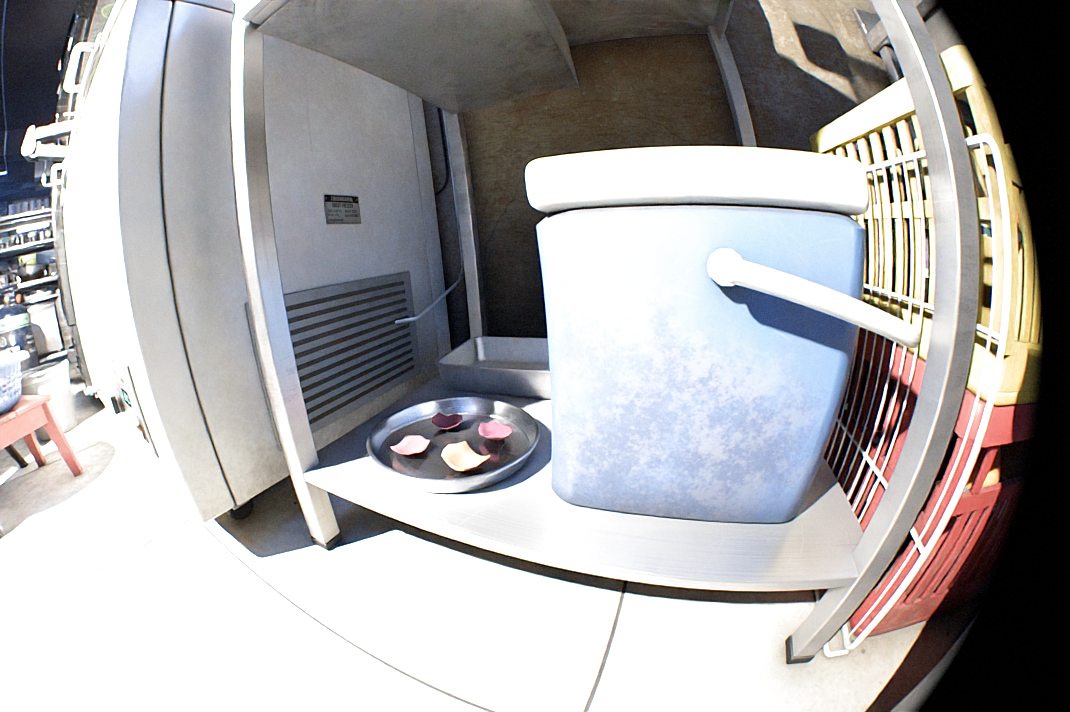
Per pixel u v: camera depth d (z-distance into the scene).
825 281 0.126
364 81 0.558
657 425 0.222
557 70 0.446
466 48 0.389
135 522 0.448
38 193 3.834
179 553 0.393
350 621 0.305
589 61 0.522
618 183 0.194
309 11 0.268
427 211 0.751
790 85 0.295
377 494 0.342
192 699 0.180
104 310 0.414
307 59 0.445
